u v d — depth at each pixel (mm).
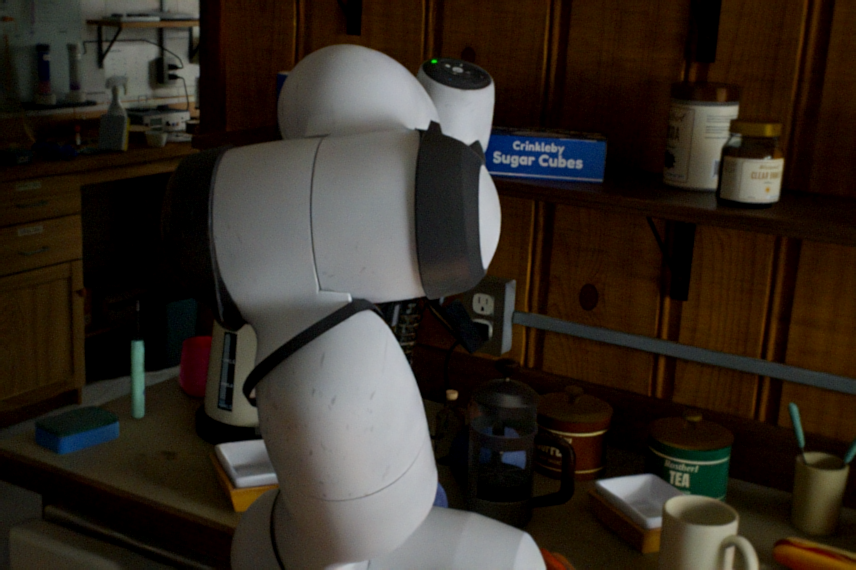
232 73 1992
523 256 1770
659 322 1682
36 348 4056
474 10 1734
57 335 4125
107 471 1578
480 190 745
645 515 1461
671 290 1652
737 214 1371
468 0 1736
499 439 1417
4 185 3822
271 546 923
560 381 1754
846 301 1538
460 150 752
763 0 1520
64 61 4473
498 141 1535
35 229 3956
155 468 1593
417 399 794
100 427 1661
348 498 788
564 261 1736
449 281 749
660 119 1620
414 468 806
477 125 1174
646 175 1606
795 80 1519
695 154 1495
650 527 1402
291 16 1907
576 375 1762
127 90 4912
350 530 818
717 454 1519
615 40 1631
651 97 1620
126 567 1548
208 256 752
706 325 1642
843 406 1567
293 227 737
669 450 1525
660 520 1402
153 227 4876
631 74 1629
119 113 4562
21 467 1598
